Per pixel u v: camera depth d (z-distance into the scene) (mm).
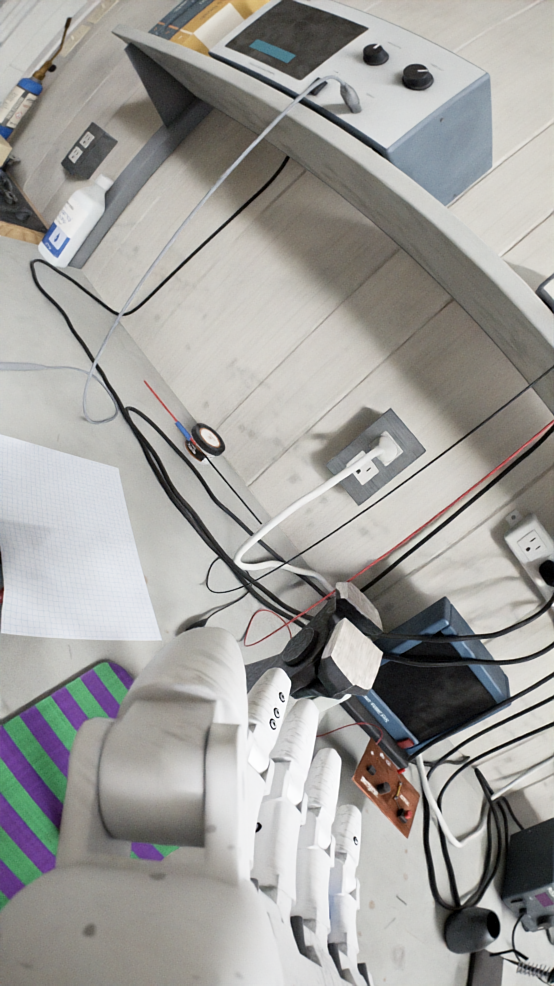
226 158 604
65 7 952
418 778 507
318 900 85
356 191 419
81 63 676
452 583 598
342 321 592
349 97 276
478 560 578
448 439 567
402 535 614
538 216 456
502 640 581
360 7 445
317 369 619
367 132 303
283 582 592
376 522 626
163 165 648
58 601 325
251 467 685
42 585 319
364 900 311
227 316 656
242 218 616
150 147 604
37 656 282
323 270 587
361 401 603
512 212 469
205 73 350
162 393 679
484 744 614
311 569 670
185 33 349
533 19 344
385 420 544
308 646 179
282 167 560
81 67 678
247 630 475
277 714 122
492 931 318
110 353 636
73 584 348
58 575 341
